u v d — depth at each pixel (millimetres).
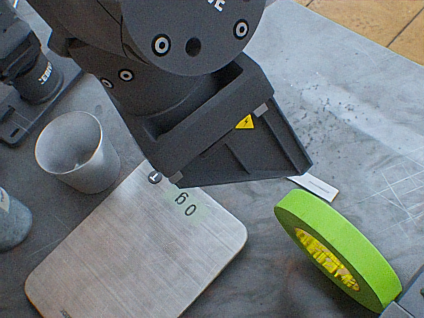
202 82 268
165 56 168
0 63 604
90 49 236
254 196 588
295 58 666
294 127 618
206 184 291
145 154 253
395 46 1675
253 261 553
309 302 519
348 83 629
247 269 550
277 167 328
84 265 579
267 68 670
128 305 544
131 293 550
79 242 594
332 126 607
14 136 705
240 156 309
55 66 742
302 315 515
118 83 256
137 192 607
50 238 627
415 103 595
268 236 562
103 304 551
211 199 580
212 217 569
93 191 633
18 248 632
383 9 1757
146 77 252
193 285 537
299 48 672
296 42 678
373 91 616
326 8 1819
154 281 550
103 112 701
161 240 570
